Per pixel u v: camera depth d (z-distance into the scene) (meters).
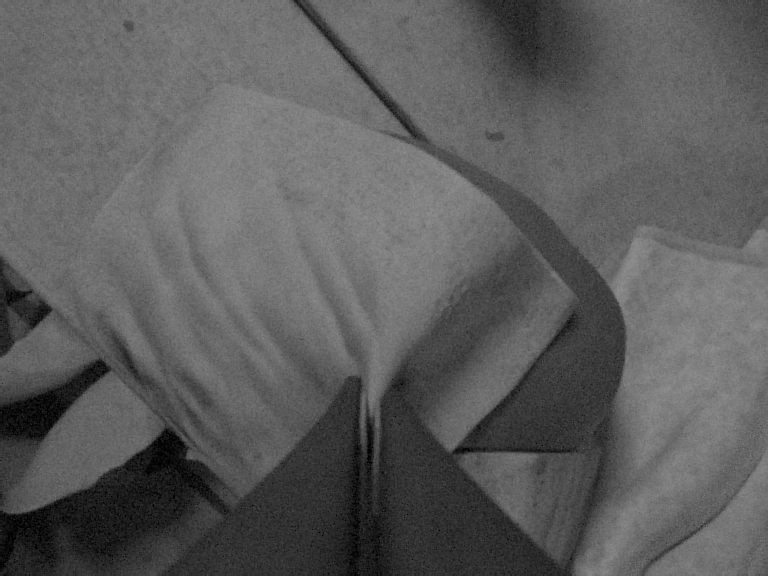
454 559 0.075
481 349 0.143
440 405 0.142
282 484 0.090
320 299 0.136
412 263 0.123
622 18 0.237
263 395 0.147
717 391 0.222
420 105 0.235
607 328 0.169
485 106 0.237
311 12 0.231
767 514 0.221
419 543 0.078
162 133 0.231
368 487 0.147
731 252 0.241
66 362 0.770
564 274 0.162
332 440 0.103
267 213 0.148
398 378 0.124
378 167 0.137
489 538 0.079
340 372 0.134
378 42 0.232
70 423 0.775
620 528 0.211
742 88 0.242
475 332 0.140
